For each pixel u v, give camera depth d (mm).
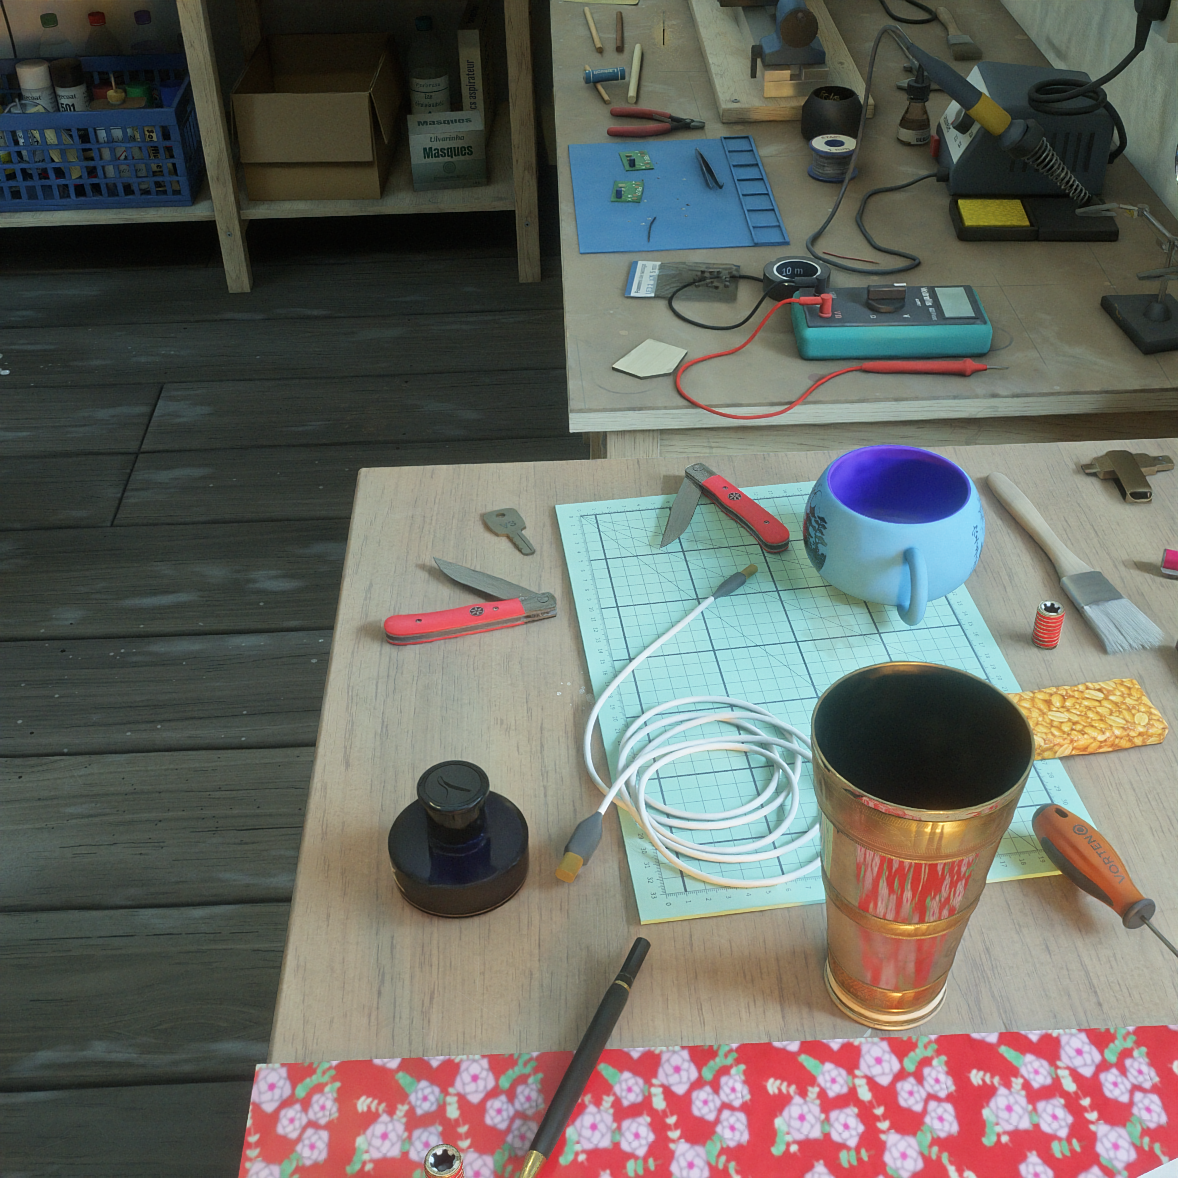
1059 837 753
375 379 2877
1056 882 763
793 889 758
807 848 780
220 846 1946
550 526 1015
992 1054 683
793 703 867
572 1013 706
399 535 1010
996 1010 703
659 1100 668
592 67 1866
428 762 840
